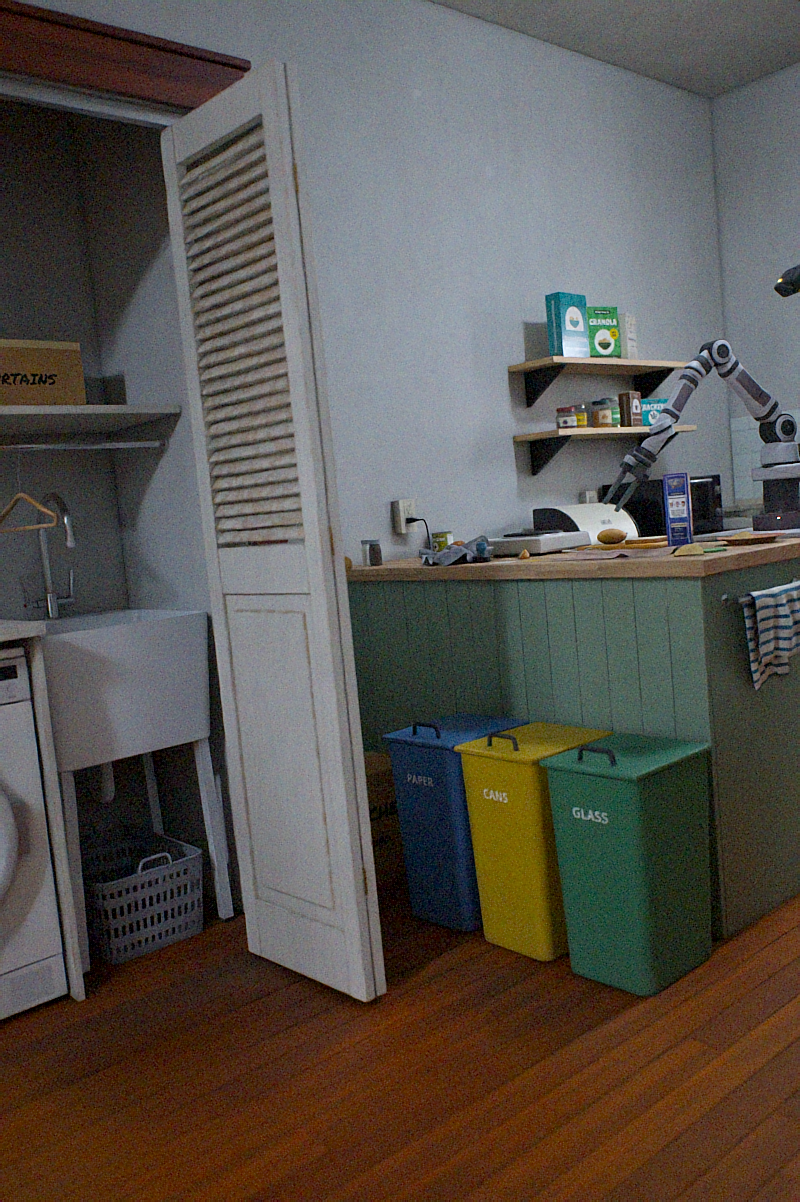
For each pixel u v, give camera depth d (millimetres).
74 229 3040
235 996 2366
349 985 2284
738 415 4992
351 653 2212
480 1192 1615
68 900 2392
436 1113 1836
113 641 2555
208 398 2421
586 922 2266
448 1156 1712
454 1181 1647
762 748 2531
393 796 2978
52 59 2158
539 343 4103
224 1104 1928
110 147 2886
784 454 2928
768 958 2310
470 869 2586
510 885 2432
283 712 2338
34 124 2959
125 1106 1952
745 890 2485
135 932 2624
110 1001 2399
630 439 4501
